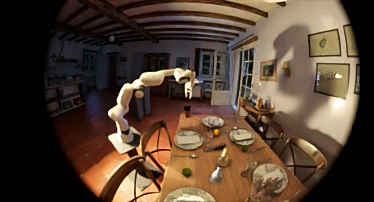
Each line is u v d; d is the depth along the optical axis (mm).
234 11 1829
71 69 2111
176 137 818
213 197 271
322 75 568
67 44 1548
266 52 1764
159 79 748
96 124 1340
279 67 1392
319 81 611
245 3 1450
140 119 2220
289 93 1129
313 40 656
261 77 1938
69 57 1784
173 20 2489
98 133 1127
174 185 338
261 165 448
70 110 1120
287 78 1197
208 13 2001
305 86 836
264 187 158
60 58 1221
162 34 3568
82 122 1110
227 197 262
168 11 1938
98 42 3310
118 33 2889
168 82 4181
